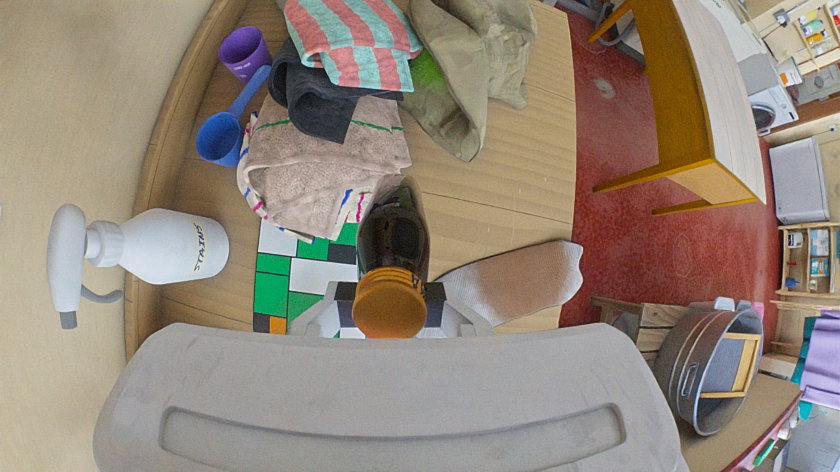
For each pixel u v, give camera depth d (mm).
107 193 197
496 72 305
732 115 627
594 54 1409
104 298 135
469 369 87
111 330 212
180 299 299
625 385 76
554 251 344
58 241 91
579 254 354
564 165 359
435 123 336
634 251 1367
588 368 85
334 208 288
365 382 81
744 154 625
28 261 96
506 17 308
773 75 726
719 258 1486
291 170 246
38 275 109
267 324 309
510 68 303
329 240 321
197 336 87
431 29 248
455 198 341
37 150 93
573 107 367
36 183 99
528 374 85
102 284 200
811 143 1000
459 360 90
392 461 62
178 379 69
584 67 1390
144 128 234
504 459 62
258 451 58
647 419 62
